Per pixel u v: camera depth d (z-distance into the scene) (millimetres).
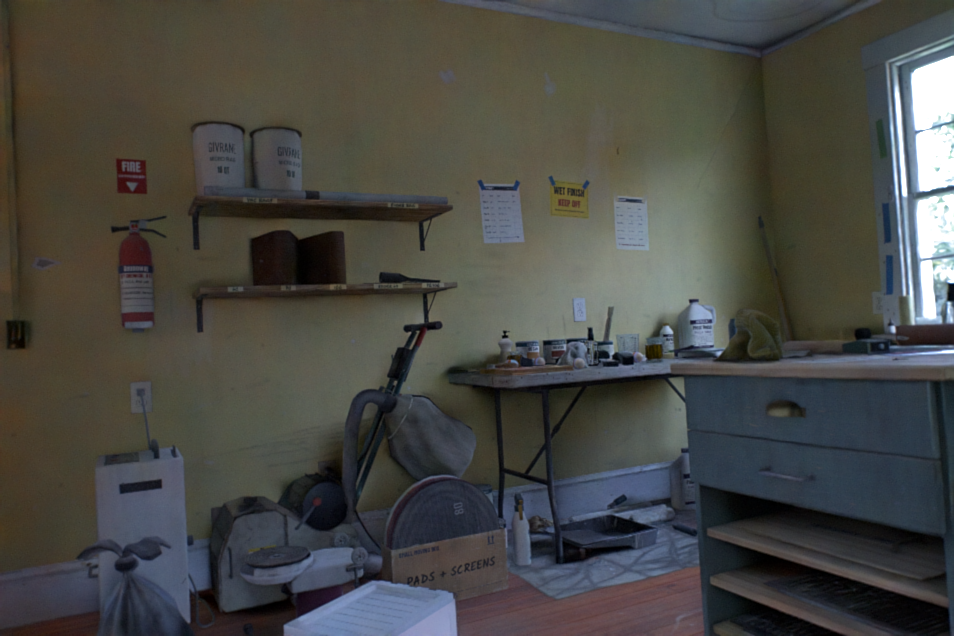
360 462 2779
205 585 2679
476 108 3336
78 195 2579
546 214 3479
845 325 3791
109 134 2636
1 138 2483
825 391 1307
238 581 2357
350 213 2877
